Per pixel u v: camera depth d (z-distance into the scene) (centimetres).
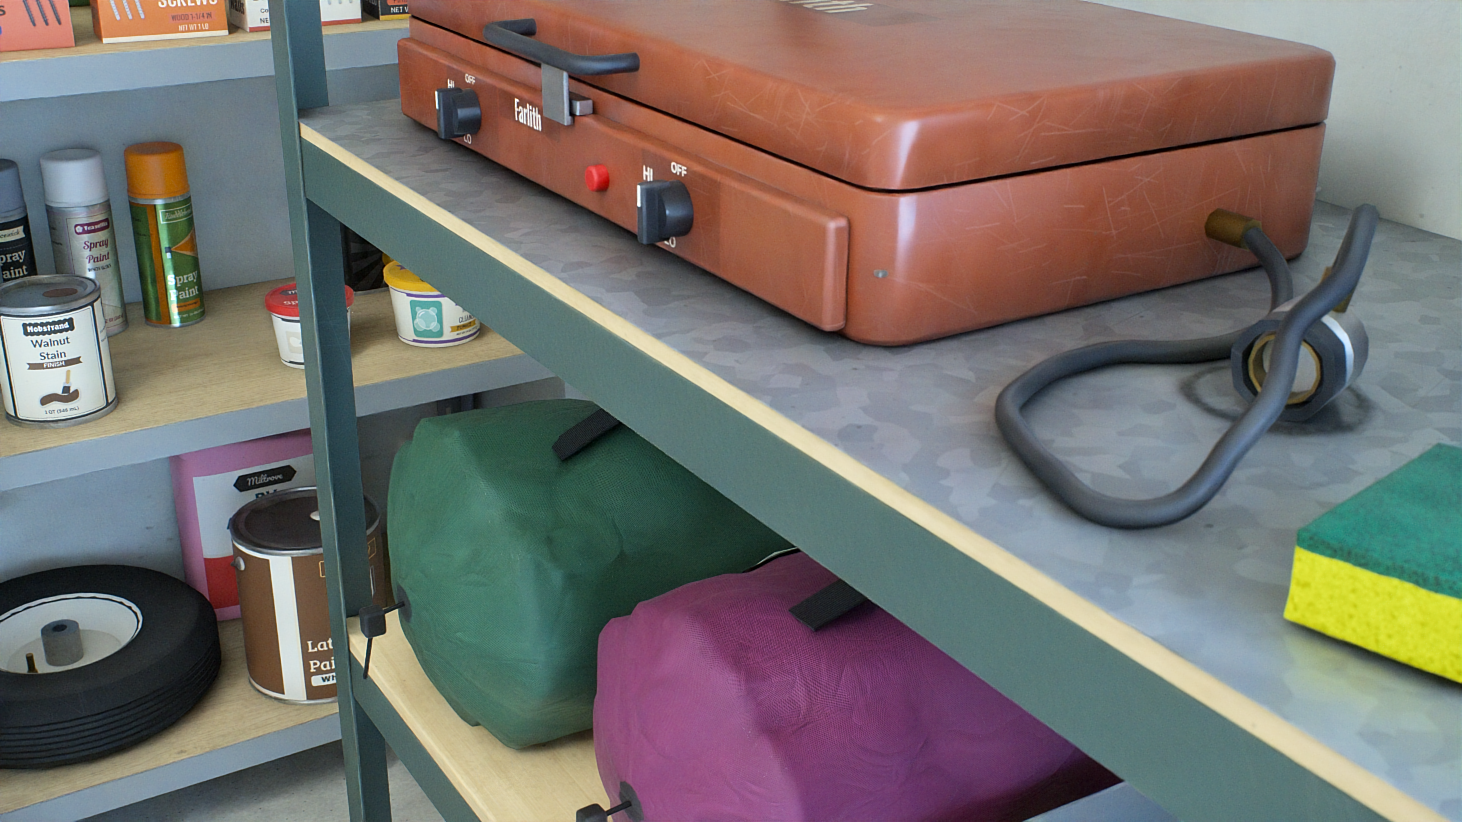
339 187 105.2
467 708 110.8
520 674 104.4
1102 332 72.3
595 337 76.6
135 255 189.0
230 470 188.9
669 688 89.9
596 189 84.2
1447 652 45.0
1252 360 63.4
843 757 87.1
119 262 188.3
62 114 179.4
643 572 107.9
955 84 70.4
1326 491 57.3
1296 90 77.8
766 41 79.7
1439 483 50.6
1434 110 87.3
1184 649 47.2
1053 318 74.0
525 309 83.1
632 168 81.7
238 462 189.1
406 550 110.9
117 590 185.6
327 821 179.5
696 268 80.3
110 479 196.5
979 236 69.9
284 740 175.5
